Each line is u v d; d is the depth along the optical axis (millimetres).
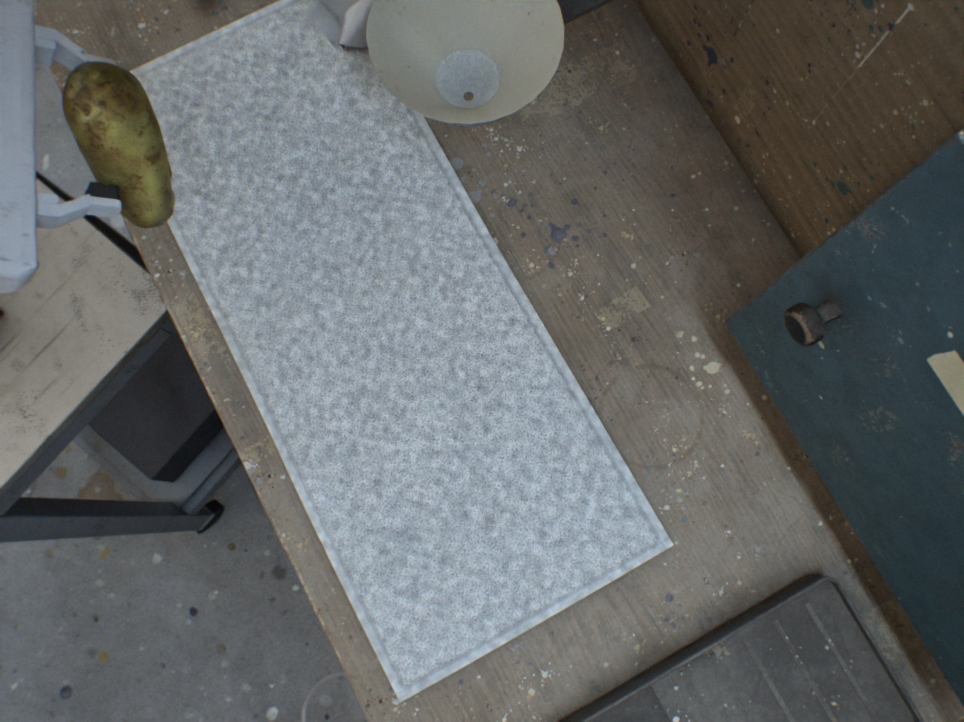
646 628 750
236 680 1585
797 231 799
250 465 775
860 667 715
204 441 1429
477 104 676
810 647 722
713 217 829
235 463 1467
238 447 779
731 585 758
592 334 804
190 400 1369
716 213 830
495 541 760
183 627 1603
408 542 759
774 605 716
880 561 650
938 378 455
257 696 1580
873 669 714
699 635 749
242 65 852
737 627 712
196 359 795
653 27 863
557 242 822
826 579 717
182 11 868
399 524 763
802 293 550
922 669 746
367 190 827
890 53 567
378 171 831
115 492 1653
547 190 833
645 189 834
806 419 645
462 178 834
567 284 813
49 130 1805
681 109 852
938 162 372
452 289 807
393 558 756
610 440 780
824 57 634
